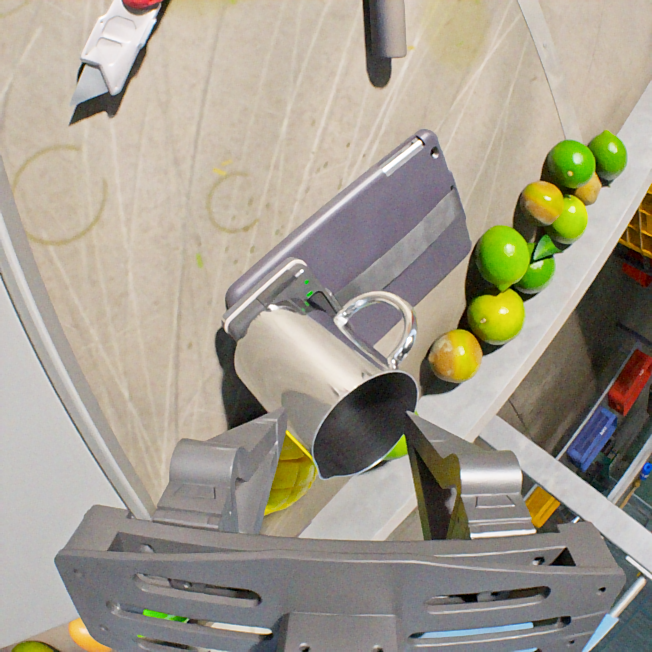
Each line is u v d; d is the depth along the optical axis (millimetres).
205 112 253
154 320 298
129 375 305
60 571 102
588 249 489
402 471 491
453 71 337
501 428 483
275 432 189
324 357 256
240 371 300
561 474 424
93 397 279
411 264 397
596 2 391
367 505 492
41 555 223
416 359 481
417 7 290
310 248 331
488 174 416
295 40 259
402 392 287
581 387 3151
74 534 109
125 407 314
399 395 290
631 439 6260
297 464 396
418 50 310
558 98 425
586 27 401
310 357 259
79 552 100
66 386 193
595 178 466
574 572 96
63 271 247
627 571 5545
